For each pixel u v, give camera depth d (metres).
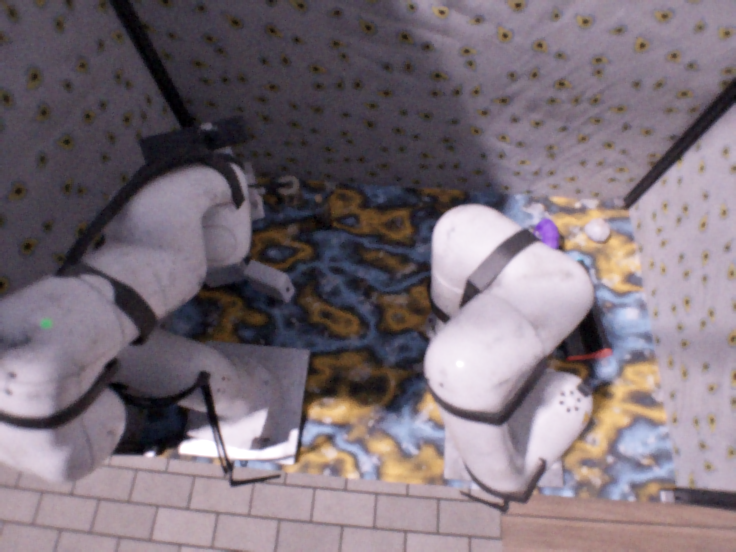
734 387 0.607
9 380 0.265
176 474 1.381
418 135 0.803
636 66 0.624
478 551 1.288
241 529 1.316
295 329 0.826
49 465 0.300
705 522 1.309
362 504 1.344
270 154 0.892
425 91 0.706
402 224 0.919
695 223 0.717
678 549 1.281
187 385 0.497
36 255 0.494
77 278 0.306
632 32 0.576
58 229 0.525
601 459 0.727
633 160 0.811
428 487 1.363
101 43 0.572
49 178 0.504
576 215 0.926
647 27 0.566
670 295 0.770
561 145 0.793
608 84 0.658
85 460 0.316
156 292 0.350
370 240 0.904
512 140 0.793
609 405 0.763
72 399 0.292
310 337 0.819
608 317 0.831
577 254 0.887
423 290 0.857
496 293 0.366
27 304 0.272
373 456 0.732
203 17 0.612
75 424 0.304
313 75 0.694
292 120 0.794
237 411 0.636
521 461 0.447
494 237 0.389
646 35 0.577
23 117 0.459
